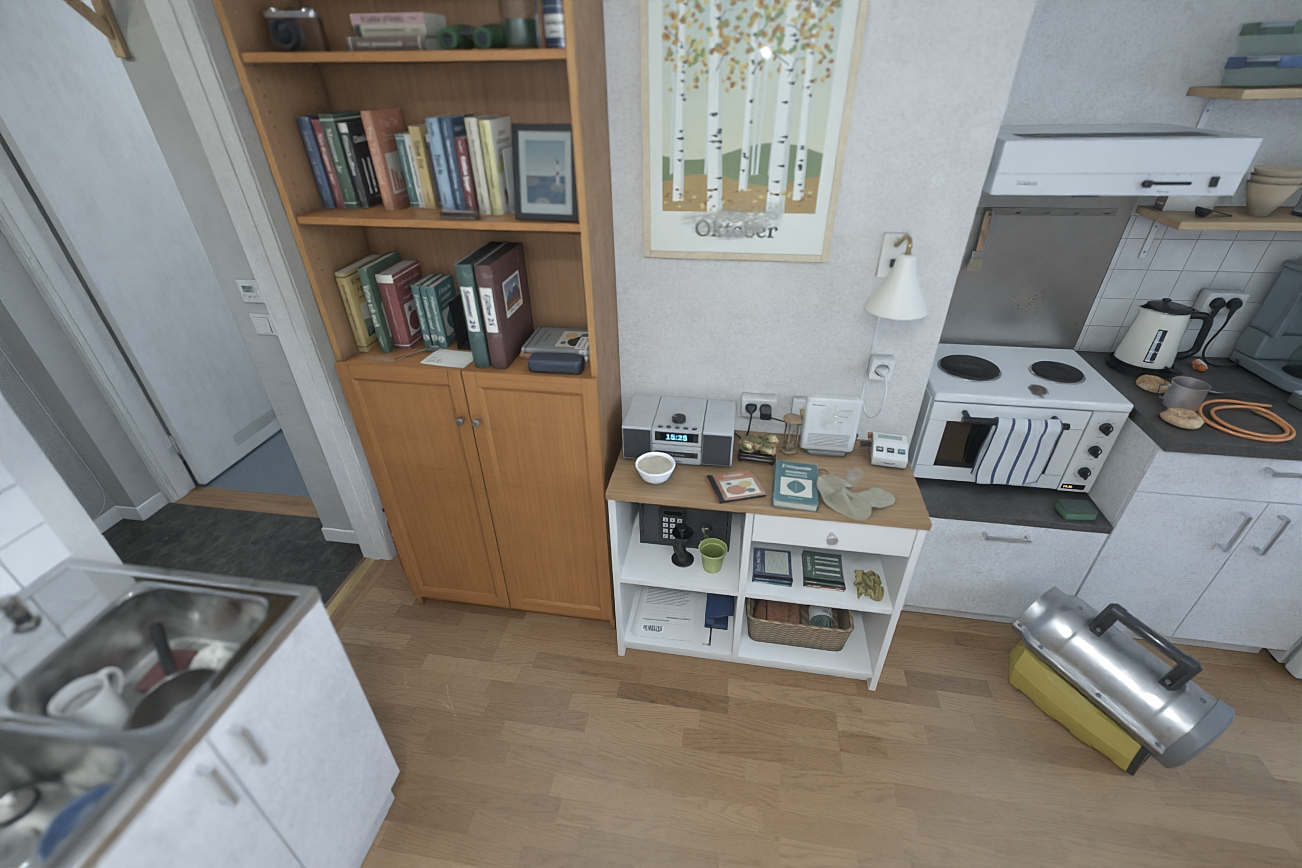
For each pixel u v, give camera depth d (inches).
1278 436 63.39
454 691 78.03
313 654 47.96
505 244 66.70
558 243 66.89
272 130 55.72
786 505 63.17
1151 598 76.29
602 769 69.15
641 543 79.04
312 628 47.59
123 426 103.74
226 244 75.04
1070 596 72.04
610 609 82.62
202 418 114.95
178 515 109.87
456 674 80.19
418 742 72.29
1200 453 63.81
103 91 93.88
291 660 45.55
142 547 102.71
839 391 71.91
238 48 51.61
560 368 63.76
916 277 57.02
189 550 101.84
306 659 47.20
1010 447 71.22
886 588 71.74
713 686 78.03
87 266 93.48
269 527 106.55
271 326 80.35
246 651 42.55
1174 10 62.79
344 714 52.63
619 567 72.99
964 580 79.85
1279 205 65.46
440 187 58.09
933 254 61.67
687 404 72.76
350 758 54.05
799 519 63.85
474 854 62.05
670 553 77.35
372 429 72.01
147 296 102.82
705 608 85.10
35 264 88.64
